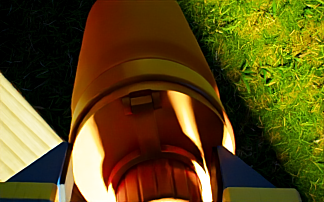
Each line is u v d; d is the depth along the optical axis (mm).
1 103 491
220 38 1441
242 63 1492
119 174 242
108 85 243
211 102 247
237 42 1466
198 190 237
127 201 229
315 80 1612
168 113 237
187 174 237
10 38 1226
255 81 1527
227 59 1469
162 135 242
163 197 221
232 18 1437
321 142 1696
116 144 242
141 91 233
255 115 1563
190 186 231
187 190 227
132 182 233
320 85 1626
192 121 240
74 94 290
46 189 208
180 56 279
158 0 374
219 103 250
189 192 228
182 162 242
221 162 234
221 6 1413
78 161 244
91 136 239
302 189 1725
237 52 1475
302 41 1550
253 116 1561
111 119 236
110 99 235
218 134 244
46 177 220
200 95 244
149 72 244
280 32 1511
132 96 234
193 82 246
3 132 500
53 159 232
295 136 1647
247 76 1493
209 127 242
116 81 242
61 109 1309
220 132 244
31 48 1251
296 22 1522
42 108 1296
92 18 380
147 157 239
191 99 235
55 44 1270
